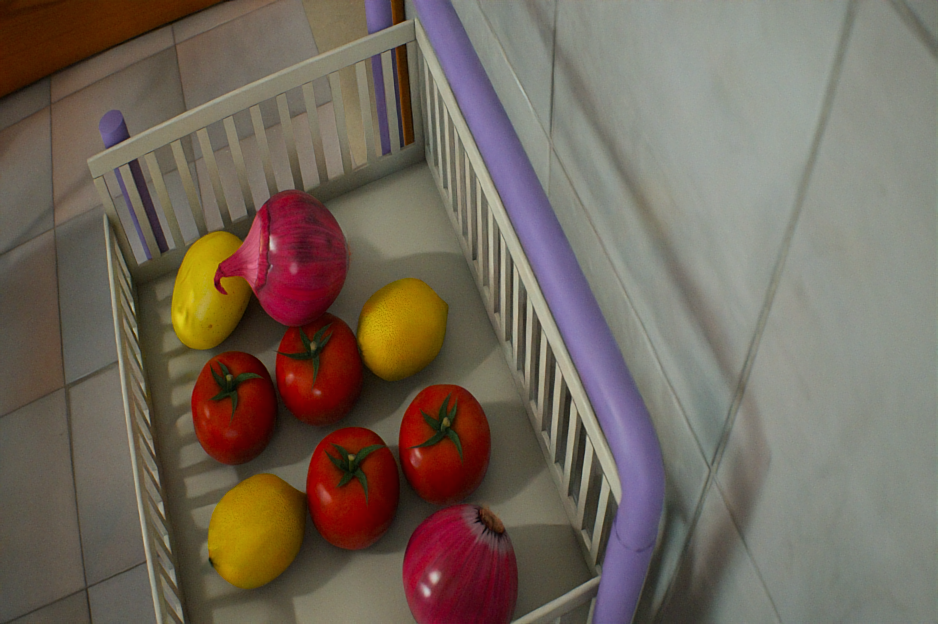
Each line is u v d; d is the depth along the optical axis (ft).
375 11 2.132
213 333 2.108
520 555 1.933
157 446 2.065
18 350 4.671
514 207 1.345
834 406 0.996
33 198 5.252
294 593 1.902
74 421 4.432
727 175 1.116
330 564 1.935
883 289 0.848
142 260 4.951
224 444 1.948
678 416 1.484
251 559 1.782
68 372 4.585
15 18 5.398
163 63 5.806
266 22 5.948
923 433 0.831
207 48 5.852
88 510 4.175
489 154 1.402
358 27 5.862
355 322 2.250
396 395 2.143
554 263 1.274
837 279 0.929
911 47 0.710
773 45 0.931
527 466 2.039
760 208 1.056
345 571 1.926
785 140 0.961
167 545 1.897
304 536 1.969
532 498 1.999
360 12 5.941
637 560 1.243
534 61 1.729
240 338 2.238
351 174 2.427
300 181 2.360
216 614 1.879
